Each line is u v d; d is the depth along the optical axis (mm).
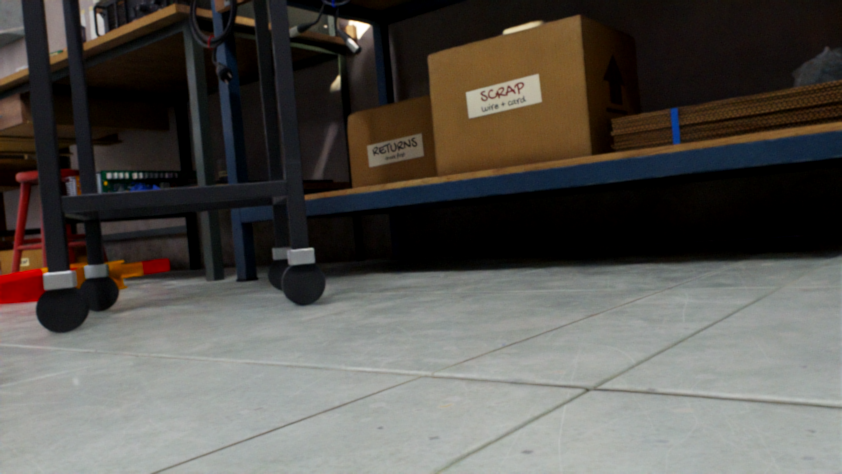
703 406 414
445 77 1666
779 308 737
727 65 1918
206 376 644
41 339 1052
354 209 1741
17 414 559
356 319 951
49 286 1098
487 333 740
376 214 2690
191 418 495
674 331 659
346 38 1614
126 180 2706
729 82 1917
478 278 1419
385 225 2667
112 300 1452
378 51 2528
